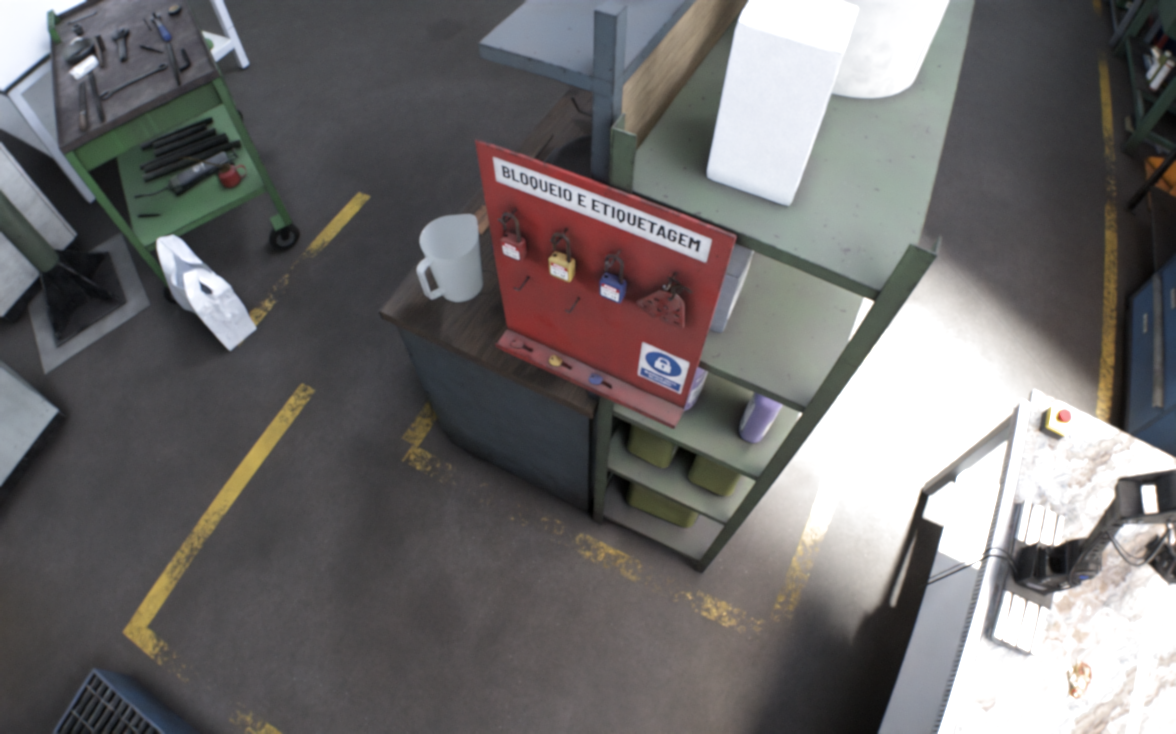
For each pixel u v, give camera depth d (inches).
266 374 101.24
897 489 93.02
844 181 35.54
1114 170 130.54
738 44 27.68
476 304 66.25
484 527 89.98
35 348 103.20
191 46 85.08
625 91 33.19
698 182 35.16
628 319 44.38
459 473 93.80
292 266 111.97
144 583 83.98
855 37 35.70
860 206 34.62
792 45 26.55
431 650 81.60
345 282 110.23
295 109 133.54
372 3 154.78
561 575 86.89
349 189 121.12
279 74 140.26
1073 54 154.51
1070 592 55.83
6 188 94.42
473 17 150.33
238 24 152.42
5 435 84.26
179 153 101.76
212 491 91.34
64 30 90.67
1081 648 53.09
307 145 127.57
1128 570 56.63
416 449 95.46
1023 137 133.94
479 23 148.93
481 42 32.32
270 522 89.39
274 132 129.90
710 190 34.88
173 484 91.63
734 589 86.07
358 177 122.70
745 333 46.29
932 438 97.08
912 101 39.57
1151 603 54.80
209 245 114.57
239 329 102.11
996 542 58.70
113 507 89.35
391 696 78.49
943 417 98.87
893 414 99.08
